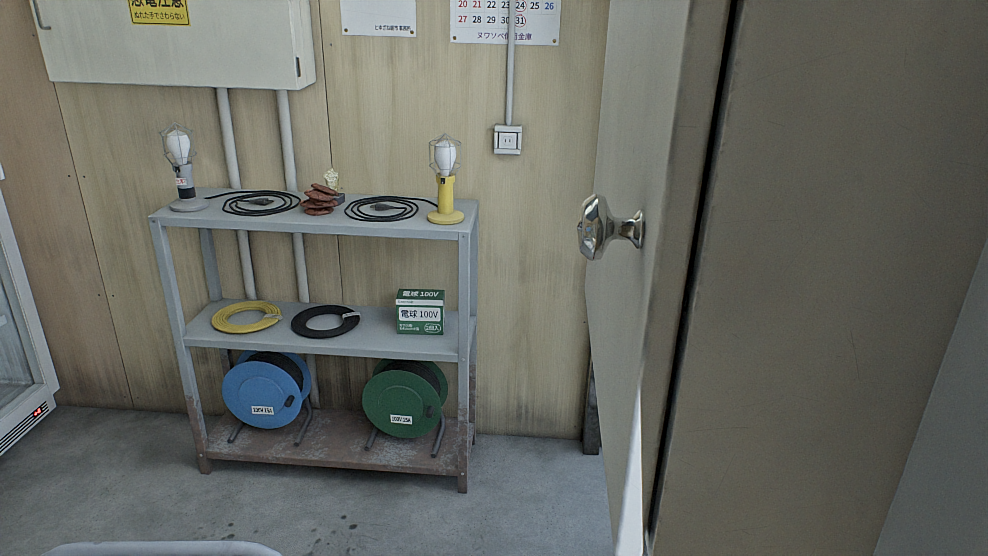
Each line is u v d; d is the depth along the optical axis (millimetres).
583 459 2306
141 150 2068
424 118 1957
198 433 2125
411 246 2132
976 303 172
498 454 2320
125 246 2214
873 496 345
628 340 368
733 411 330
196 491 2127
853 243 289
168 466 2230
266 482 2170
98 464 2231
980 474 167
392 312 2153
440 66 1891
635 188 372
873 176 277
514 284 2159
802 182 280
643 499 359
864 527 354
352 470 2231
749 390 324
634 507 362
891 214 283
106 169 2104
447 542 1959
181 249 2202
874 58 258
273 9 1711
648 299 312
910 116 266
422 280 2179
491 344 2260
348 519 2032
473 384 2256
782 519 356
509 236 2091
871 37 255
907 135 269
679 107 273
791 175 279
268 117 1993
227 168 2039
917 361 311
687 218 292
